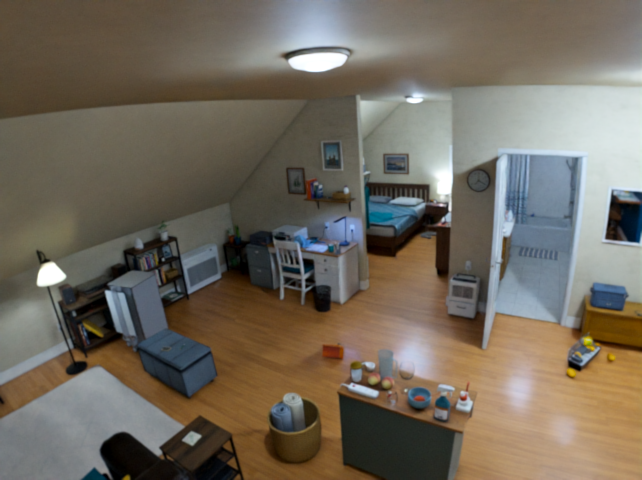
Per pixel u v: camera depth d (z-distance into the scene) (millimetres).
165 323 4624
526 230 6670
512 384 3328
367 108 6974
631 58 1567
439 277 5814
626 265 3577
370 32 1274
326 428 3055
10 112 1891
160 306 4535
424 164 8144
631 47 1309
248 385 3664
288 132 5495
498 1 884
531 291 5068
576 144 3547
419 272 6061
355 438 2495
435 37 1380
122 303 4048
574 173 6519
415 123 7967
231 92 3077
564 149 3631
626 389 2963
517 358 3695
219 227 6498
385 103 7379
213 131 4240
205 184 5344
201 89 2594
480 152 4139
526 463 2455
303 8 937
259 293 5734
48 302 4097
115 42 999
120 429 3050
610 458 2317
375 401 2312
